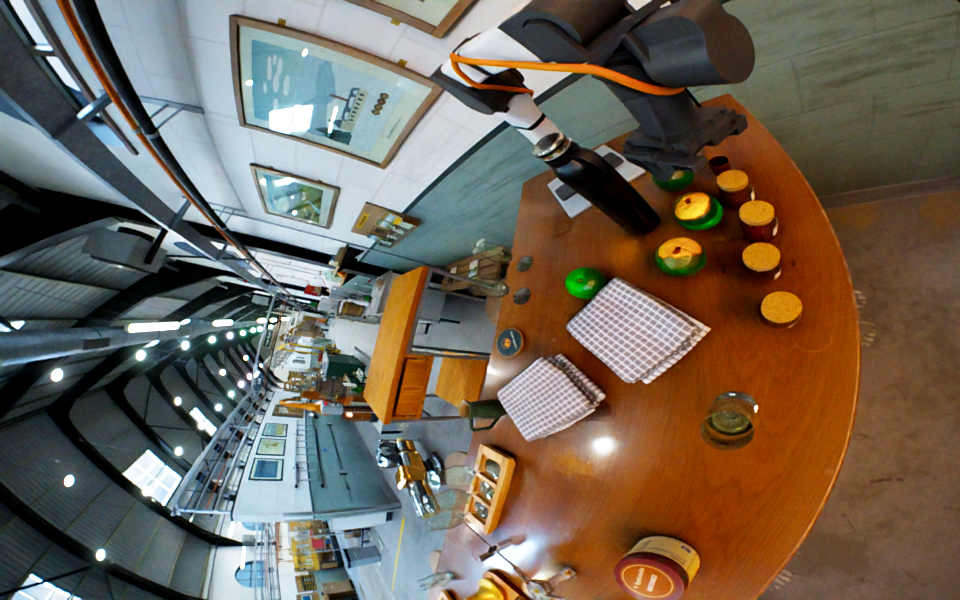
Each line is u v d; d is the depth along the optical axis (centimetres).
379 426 294.9
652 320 30.3
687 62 6.6
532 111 31.1
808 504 8.9
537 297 59.0
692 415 26.0
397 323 127.4
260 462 252.8
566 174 28.8
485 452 50.9
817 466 10.9
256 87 42.1
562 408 37.1
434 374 278.3
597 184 29.2
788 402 17.1
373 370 140.2
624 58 9.5
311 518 178.1
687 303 32.1
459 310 278.4
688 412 26.6
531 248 66.3
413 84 48.9
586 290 41.6
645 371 29.8
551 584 20.0
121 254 113.7
